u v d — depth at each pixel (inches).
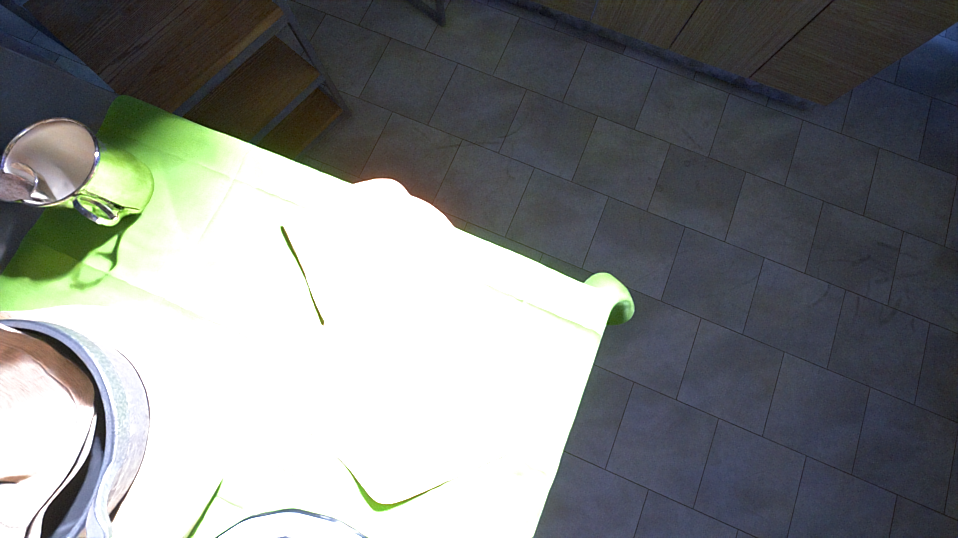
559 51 55.00
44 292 12.58
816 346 47.00
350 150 51.91
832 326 47.48
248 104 42.10
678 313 47.74
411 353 12.18
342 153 51.83
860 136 52.52
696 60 52.85
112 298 12.55
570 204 50.49
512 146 52.09
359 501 11.39
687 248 49.37
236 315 12.45
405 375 12.05
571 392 11.94
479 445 11.62
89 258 12.74
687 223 50.03
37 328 9.87
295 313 12.47
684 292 48.26
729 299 48.10
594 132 52.53
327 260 12.69
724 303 48.00
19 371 10.69
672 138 52.38
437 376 12.05
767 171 51.48
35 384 10.81
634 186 51.01
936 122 52.96
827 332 47.34
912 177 51.36
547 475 11.50
